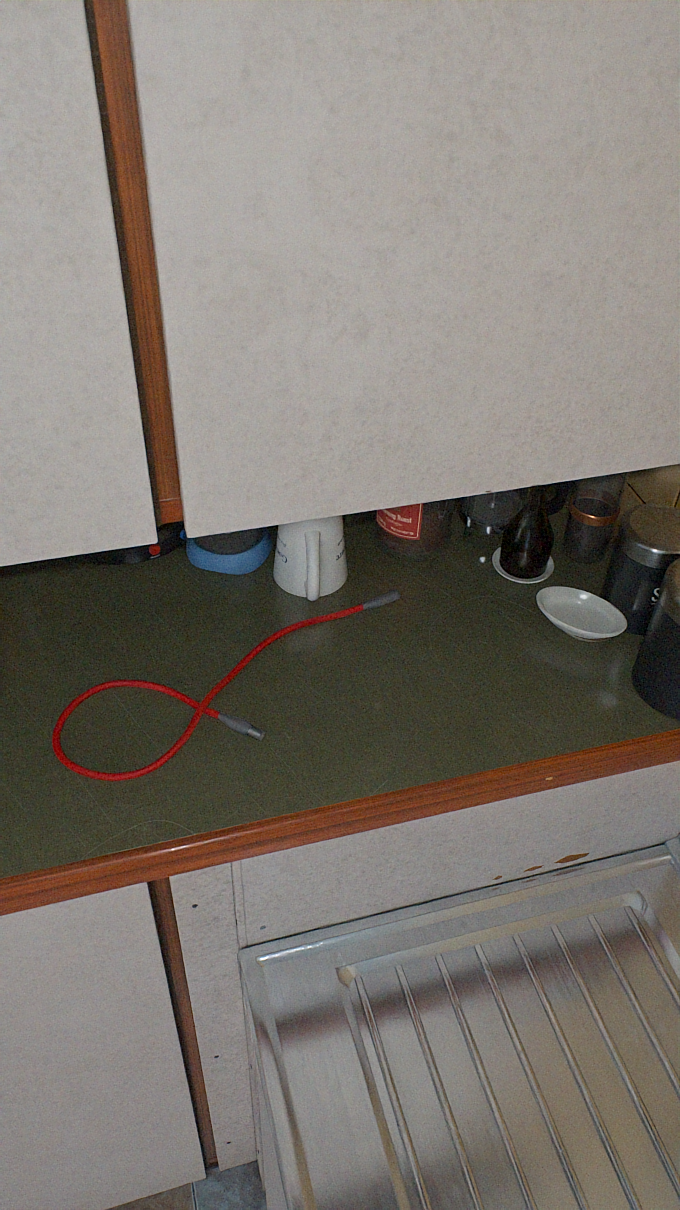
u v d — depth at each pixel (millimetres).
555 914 1057
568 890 1078
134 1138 1309
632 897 1075
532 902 1065
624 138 632
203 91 543
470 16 556
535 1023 973
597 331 729
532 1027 970
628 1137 898
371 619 1045
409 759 905
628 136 631
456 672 990
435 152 603
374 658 1002
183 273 610
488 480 800
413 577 1099
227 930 1008
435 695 966
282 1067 927
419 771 895
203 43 528
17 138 534
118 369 641
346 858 951
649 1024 970
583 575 1110
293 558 1042
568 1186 867
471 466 785
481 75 580
